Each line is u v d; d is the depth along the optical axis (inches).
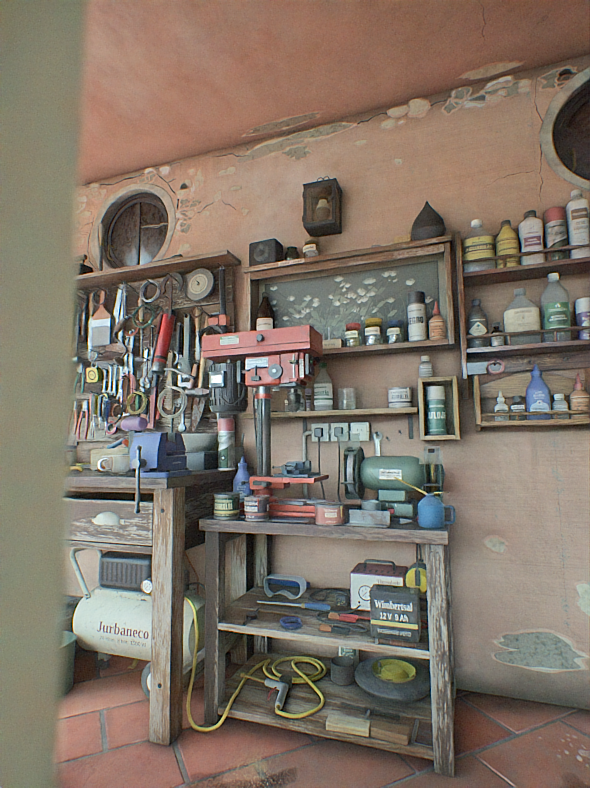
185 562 79.24
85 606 68.33
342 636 52.40
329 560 70.75
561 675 59.14
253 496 57.99
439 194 70.16
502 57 65.12
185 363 78.94
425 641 50.82
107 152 85.15
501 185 67.19
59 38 3.30
